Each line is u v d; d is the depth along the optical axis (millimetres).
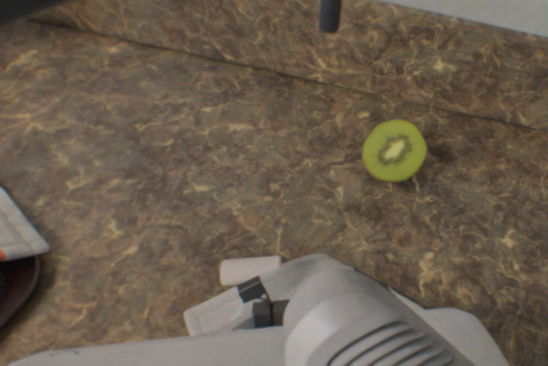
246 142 399
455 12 405
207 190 357
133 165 363
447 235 361
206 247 323
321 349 87
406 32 408
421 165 411
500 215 384
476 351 179
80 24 465
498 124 469
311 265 310
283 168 384
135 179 354
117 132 384
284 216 351
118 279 297
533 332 315
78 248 308
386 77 450
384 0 408
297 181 377
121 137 381
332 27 94
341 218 358
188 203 346
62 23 468
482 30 397
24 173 343
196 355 171
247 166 380
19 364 161
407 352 93
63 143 368
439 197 388
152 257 311
